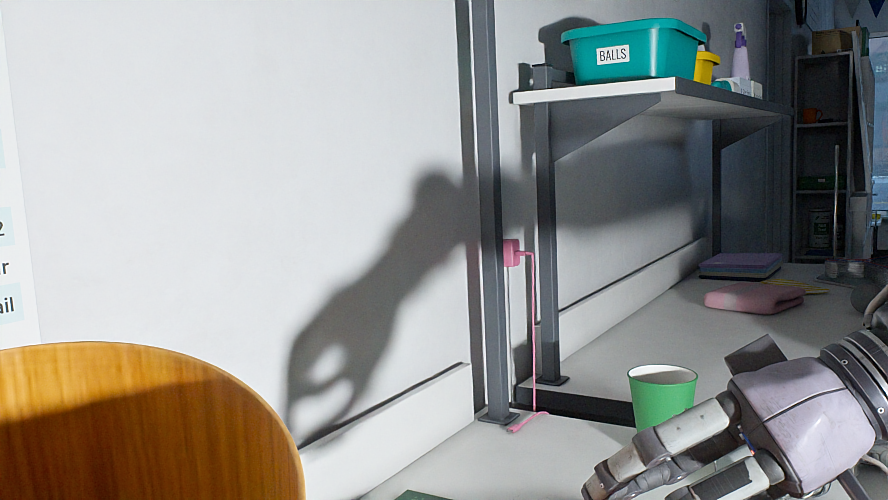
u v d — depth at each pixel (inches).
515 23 48.57
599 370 51.77
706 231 100.39
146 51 24.77
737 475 15.31
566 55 56.20
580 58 47.80
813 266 90.09
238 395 11.62
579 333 57.28
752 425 15.65
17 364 12.77
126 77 24.15
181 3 25.92
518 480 34.95
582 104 46.05
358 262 34.95
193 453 12.41
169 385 12.54
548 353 49.22
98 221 23.44
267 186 29.73
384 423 35.32
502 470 36.14
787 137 175.21
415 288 39.21
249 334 29.11
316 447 31.18
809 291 73.29
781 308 66.37
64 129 22.40
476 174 44.59
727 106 63.16
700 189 96.56
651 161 76.69
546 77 46.68
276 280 30.31
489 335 42.32
